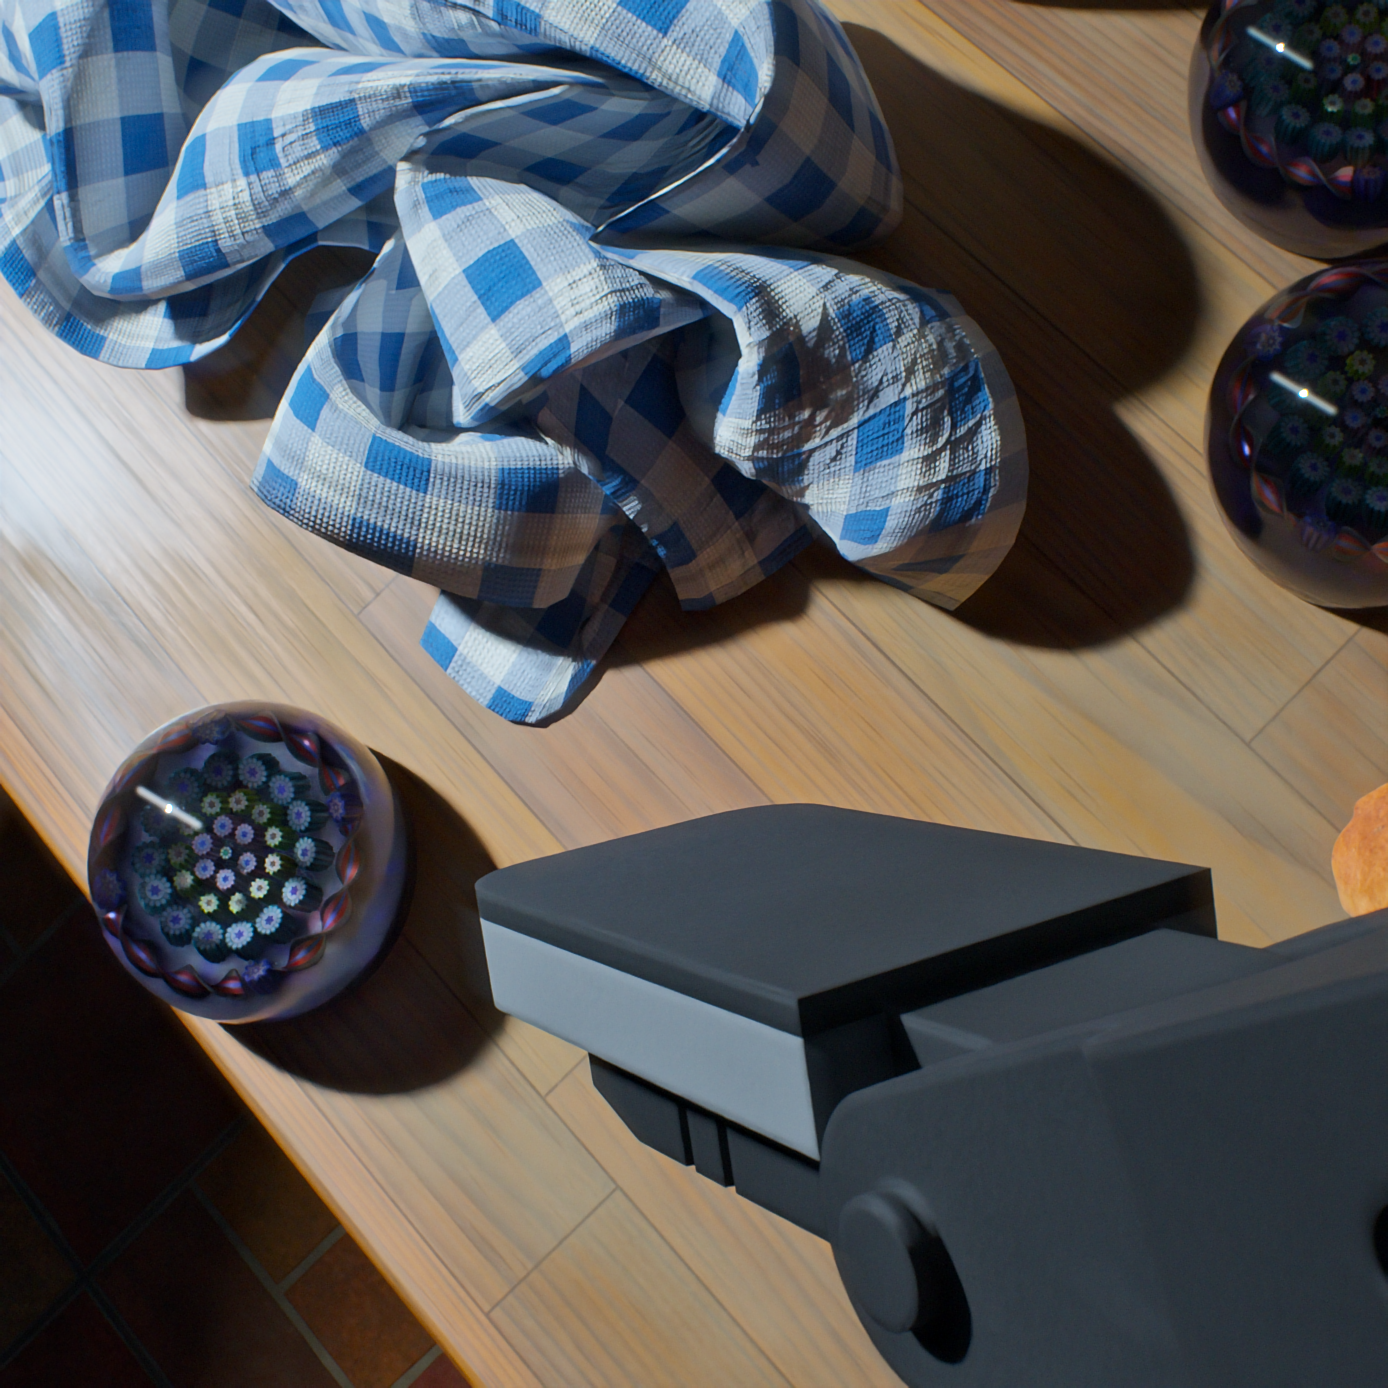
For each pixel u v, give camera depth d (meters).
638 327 0.391
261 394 0.490
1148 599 0.427
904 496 0.401
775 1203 0.087
